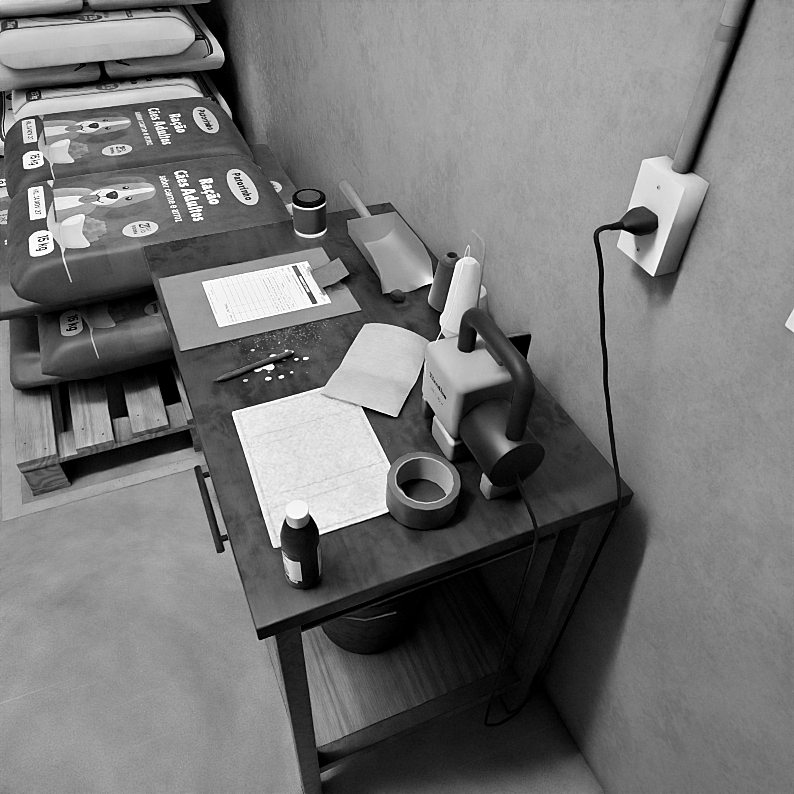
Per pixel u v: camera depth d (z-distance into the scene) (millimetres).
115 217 1774
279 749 1448
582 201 986
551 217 1067
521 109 1069
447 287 1208
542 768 1437
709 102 725
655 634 1092
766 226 713
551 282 1113
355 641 1359
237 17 2707
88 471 1972
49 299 1672
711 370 836
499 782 1415
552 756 1455
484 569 1722
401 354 1132
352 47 1658
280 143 2575
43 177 1948
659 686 1119
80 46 2468
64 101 2575
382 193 1719
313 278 1309
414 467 946
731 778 1004
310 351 1162
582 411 1125
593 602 1251
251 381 1103
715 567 920
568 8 910
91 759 1422
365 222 1381
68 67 2595
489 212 1243
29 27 2408
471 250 1347
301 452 994
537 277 1149
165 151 2063
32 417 1929
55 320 1861
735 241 755
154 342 1877
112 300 1926
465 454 990
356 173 1863
